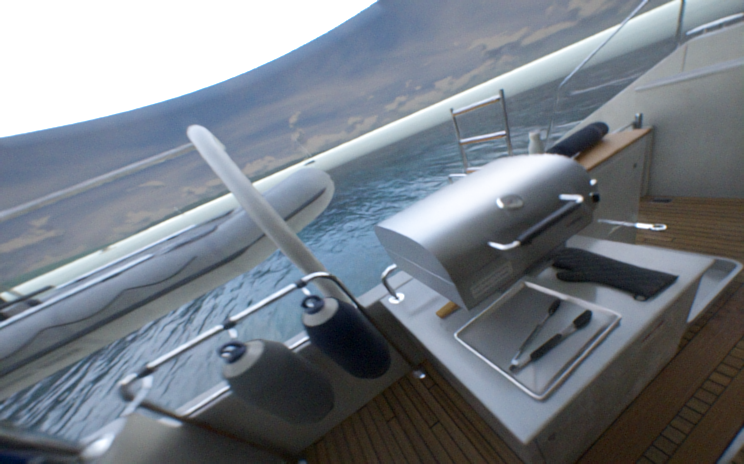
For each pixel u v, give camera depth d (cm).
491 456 82.7
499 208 51.0
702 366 82.3
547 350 55.9
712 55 160.5
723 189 140.2
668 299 55.8
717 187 141.5
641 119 141.9
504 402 50.4
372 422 107.0
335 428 110.9
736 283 100.5
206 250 138.4
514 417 47.6
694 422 72.3
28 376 121.5
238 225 148.6
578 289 66.9
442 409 101.0
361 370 73.5
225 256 140.3
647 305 56.4
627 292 60.9
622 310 57.5
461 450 87.1
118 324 129.6
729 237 119.4
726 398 74.0
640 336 57.5
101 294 127.2
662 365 83.3
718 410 72.6
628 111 208.8
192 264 135.7
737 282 100.7
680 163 146.7
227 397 82.7
